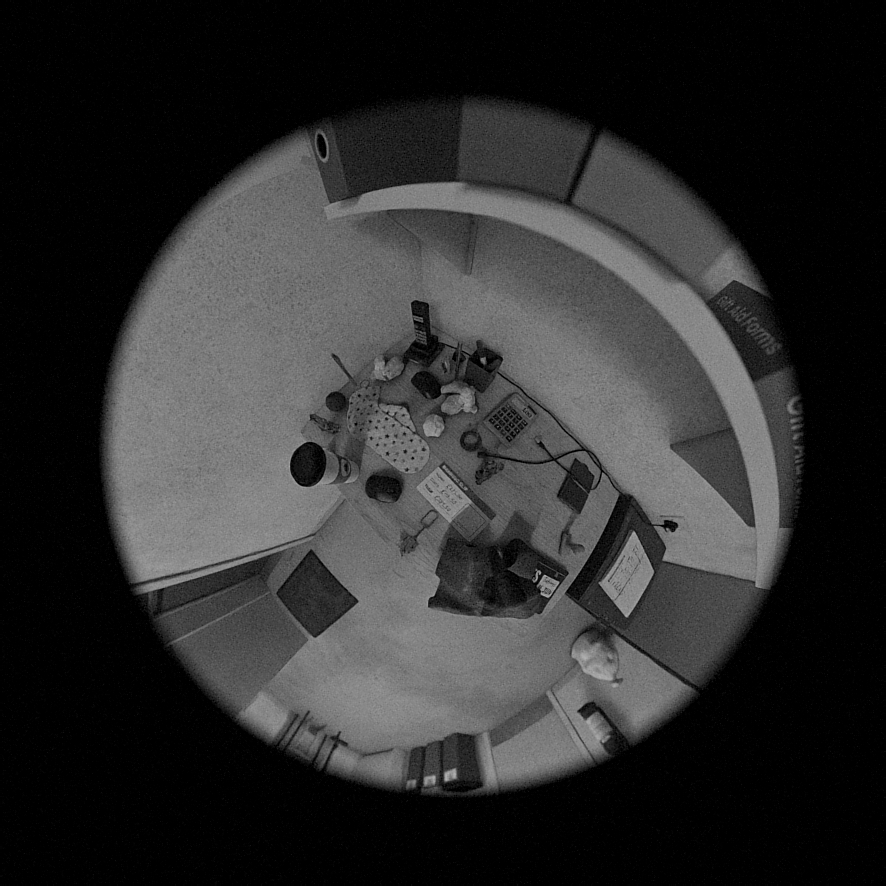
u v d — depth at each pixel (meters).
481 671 0.685
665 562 0.350
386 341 0.471
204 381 0.116
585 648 0.604
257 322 0.153
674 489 0.231
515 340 0.366
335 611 0.776
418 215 0.120
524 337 0.340
